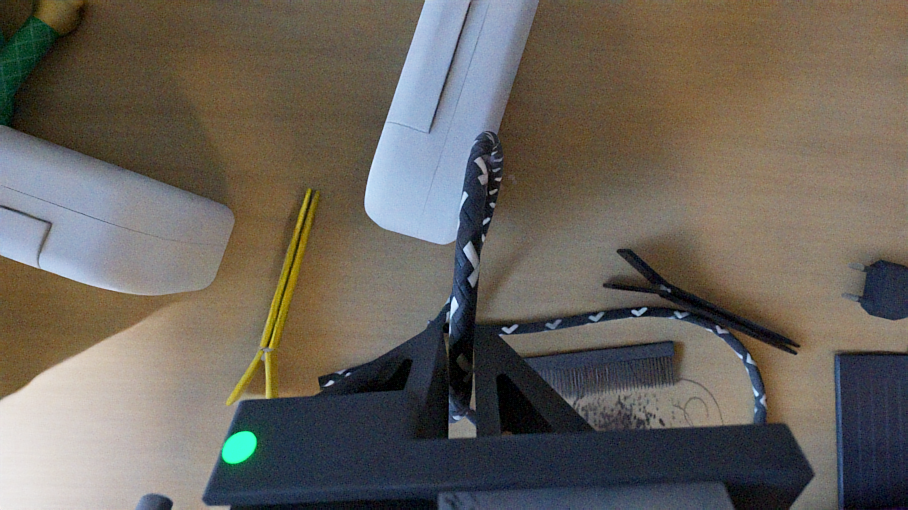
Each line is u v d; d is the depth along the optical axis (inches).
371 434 3.02
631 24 11.81
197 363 10.86
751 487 2.73
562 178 11.57
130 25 10.99
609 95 11.72
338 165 11.21
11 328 10.61
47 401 10.61
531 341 11.40
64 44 10.87
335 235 11.16
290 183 11.12
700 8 11.95
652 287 11.45
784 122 12.01
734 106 11.93
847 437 11.70
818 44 12.14
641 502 2.65
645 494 2.68
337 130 11.24
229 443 3.06
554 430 3.98
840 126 12.11
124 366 10.75
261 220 11.05
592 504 2.67
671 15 11.89
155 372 10.79
